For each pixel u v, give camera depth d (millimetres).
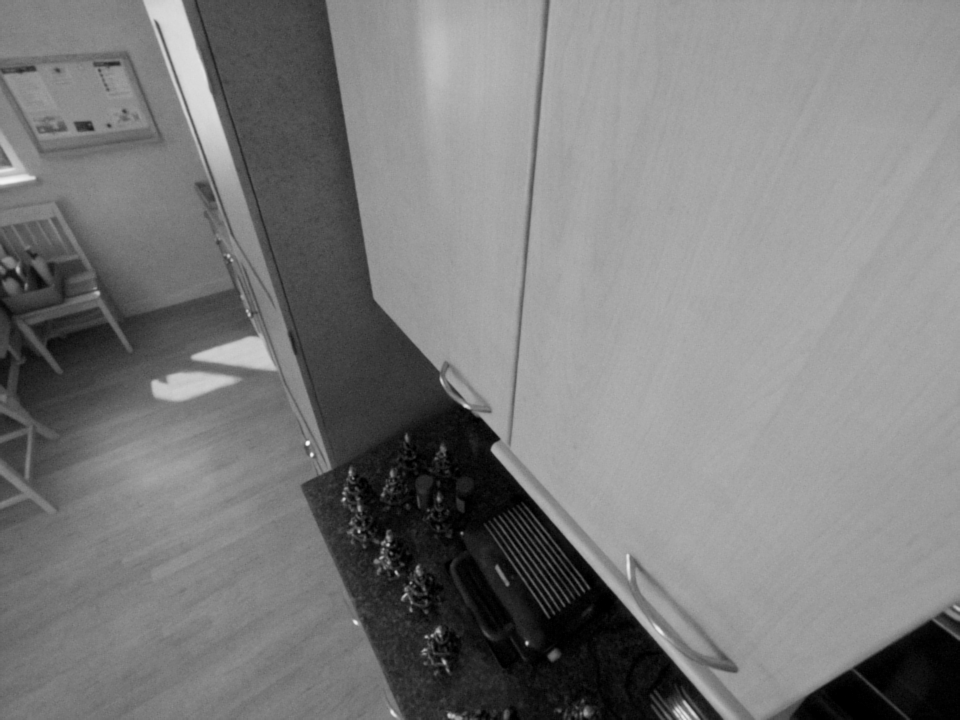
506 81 435
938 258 226
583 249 429
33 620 1816
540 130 420
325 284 1007
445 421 1422
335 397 1200
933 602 285
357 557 1092
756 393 334
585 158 388
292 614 1841
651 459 454
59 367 2889
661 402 416
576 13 346
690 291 350
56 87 2555
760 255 297
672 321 374
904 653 635
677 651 520
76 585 1919
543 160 431
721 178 300
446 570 1047
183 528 2118
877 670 678
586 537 622
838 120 240
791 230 277
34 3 2359
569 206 424
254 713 1596
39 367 2952
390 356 1231
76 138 2705
